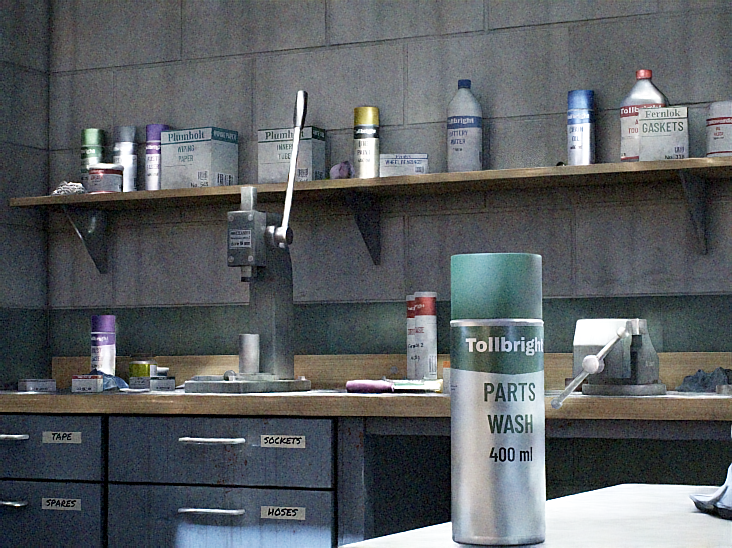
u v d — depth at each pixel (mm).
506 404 1136
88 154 4609
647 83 3920
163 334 4582
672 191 3970
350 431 3567
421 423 3506
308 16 4431
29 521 3904
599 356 3207
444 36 4257
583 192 4068
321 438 3577
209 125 4550
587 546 1132
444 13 4257
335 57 4389
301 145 4302
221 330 4501
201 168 4377
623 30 4044
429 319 3938
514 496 1133
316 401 3573
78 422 3857
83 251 4713
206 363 4490
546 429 3383
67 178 4751
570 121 4002
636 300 3996
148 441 3770
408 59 4295
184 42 4603
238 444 3667
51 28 4806
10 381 4595
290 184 3925
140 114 4652
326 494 3565
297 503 3595
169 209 4593
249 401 3646
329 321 4360
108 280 4671
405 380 3691
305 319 4389
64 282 4736
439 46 4258
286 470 3611
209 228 4534
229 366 4458
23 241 4664
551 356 4059
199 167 4381
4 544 3932
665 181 3980
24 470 3918
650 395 3309
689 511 1398
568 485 4049
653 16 4016
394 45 4315
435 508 4012
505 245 4151
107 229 4685
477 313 1144
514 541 1131
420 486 3937
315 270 4383
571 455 4047
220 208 4521
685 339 3938
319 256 4380
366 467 3562
